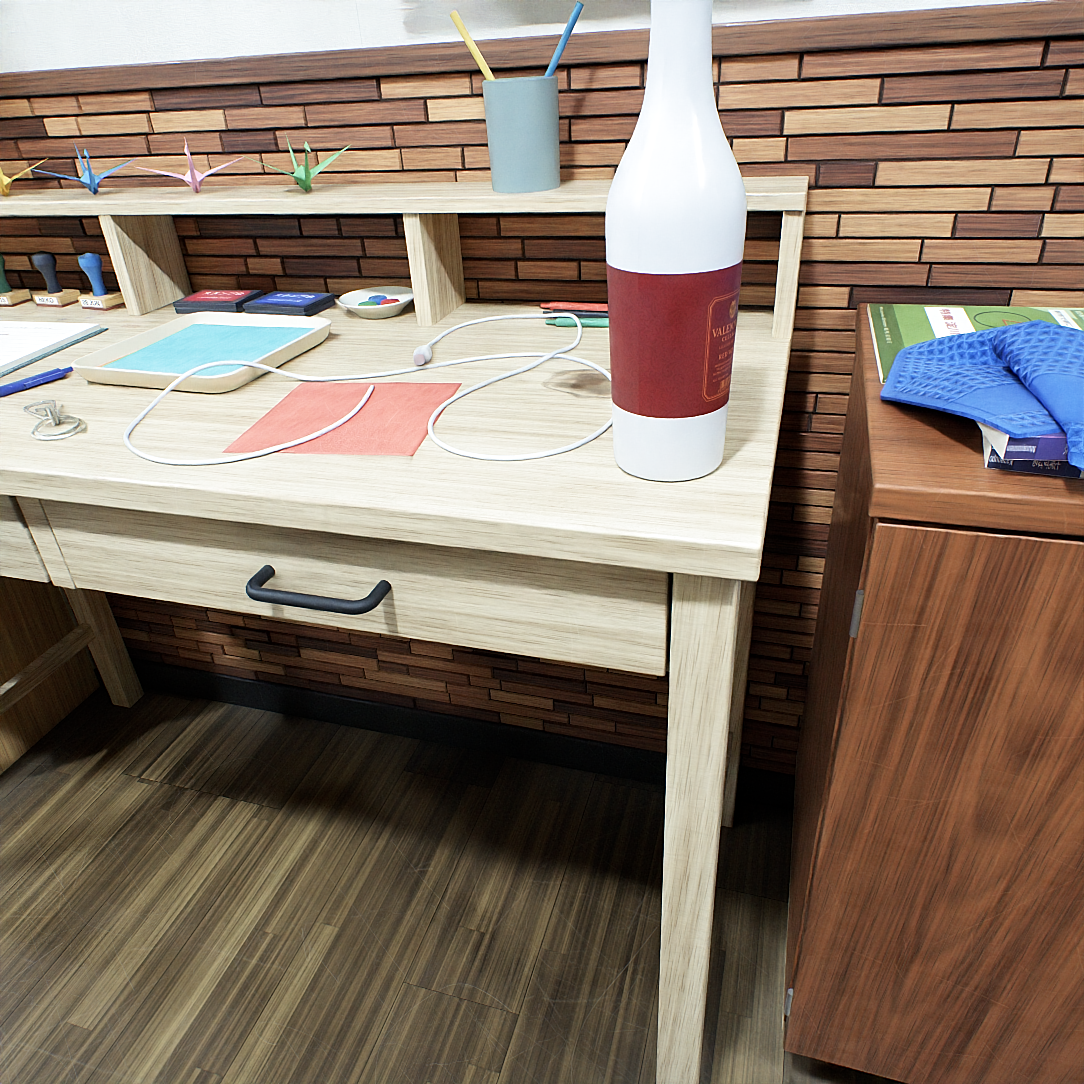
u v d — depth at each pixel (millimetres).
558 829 1205
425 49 830
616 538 486
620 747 1252
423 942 1062
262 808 1270
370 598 563
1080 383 479
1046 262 772
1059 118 714
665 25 422
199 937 1086
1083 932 627
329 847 1199
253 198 862
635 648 546
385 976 1025
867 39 720
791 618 1052
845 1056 795
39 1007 1015
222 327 873
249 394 722
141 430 662
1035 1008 685
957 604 521
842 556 722
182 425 667
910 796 610
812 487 952
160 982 1035
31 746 1414
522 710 1280
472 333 845
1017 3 679
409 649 1288
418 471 568
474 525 512
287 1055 950
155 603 1413
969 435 547
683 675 542
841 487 831
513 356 770
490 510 514
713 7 753
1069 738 546
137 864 1192
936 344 648
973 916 653
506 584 551
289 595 572
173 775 1340
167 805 1285
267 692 1435
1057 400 479
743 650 1025
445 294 899
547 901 1104
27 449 641
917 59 721
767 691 1120
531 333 834
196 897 1139
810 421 917
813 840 700
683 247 451
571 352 775
